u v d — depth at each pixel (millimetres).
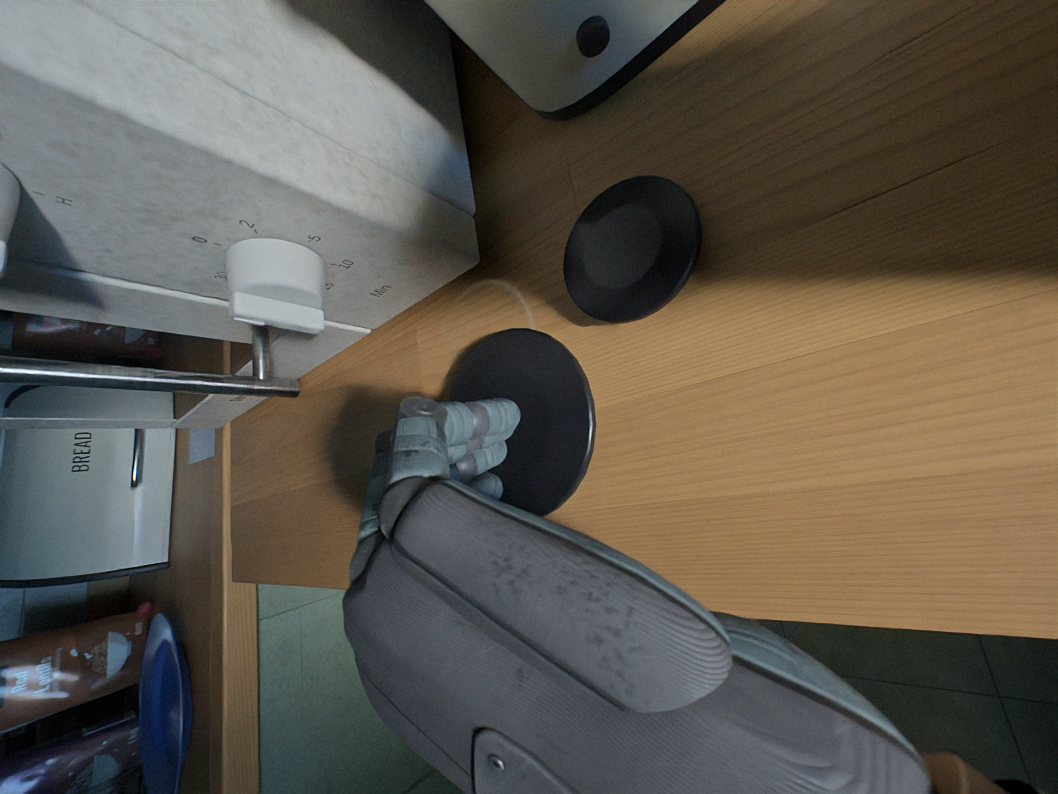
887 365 129
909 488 124
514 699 69
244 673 491
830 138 142
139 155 131
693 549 161
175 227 164
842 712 59
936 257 123
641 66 179
